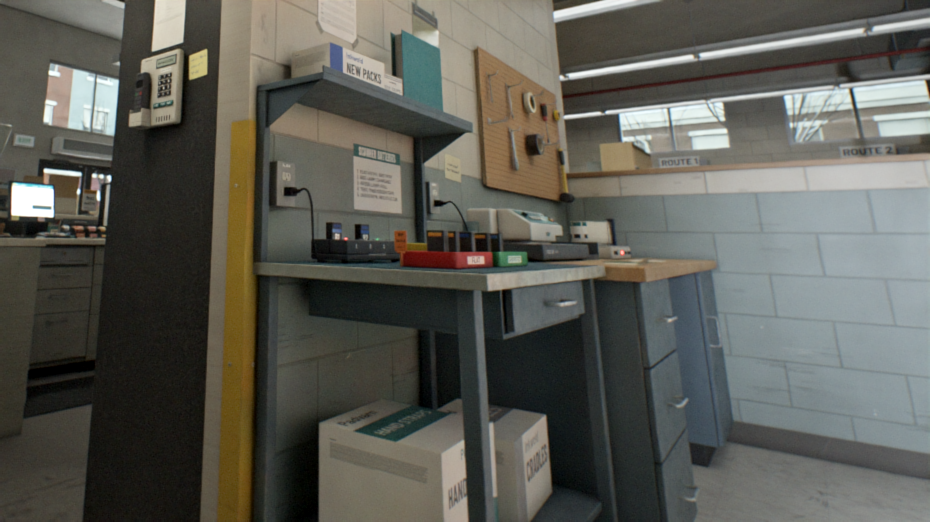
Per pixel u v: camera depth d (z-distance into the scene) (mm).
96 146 10186
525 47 3391
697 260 2880
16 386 2796
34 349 3773
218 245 1528
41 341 3814
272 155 1591
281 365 1505
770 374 2816
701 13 6342
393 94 1680
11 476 2291
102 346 1775
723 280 2996
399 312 1364
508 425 1585
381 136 2036
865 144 7397
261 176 1505
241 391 1385
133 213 1796
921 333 2525
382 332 1873
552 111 3543
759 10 6228
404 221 2074
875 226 2675
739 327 2922
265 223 1483
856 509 2140
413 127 2010
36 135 9647
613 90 7782
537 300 1326
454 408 1739
